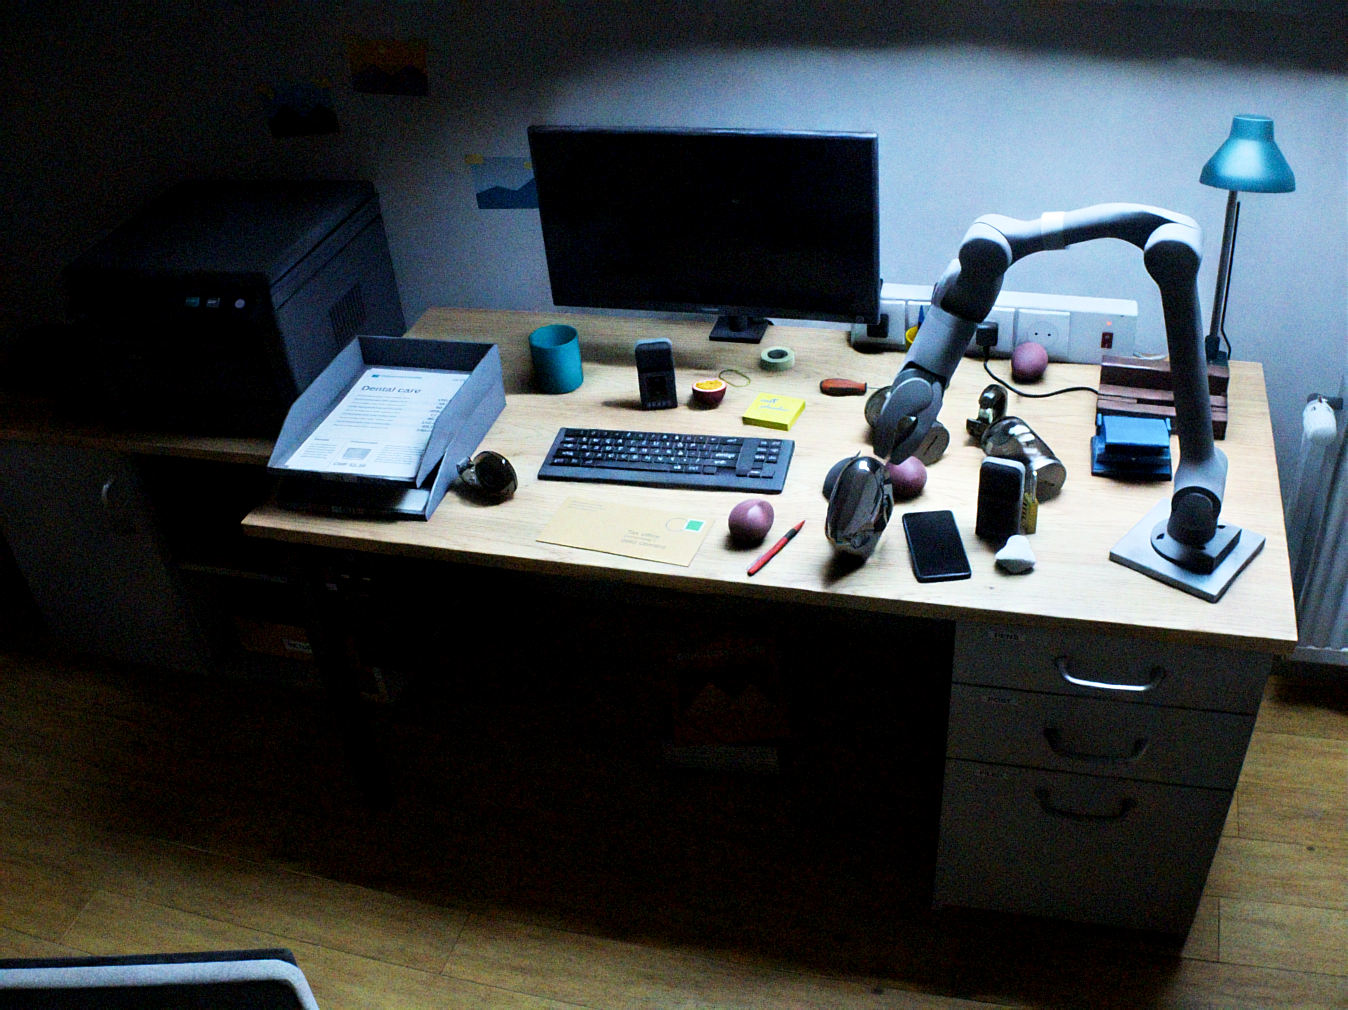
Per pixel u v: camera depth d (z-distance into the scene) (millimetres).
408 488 2073
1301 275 2066
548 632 2887
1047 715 1827
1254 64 1889
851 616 2782
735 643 2672
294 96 2410
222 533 2668
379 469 2011
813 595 1801
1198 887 1956
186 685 2844
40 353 2594
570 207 2140
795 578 1818
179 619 2693
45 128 2618
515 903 2298
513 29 2212
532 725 2660
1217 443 1979
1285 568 1728
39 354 2593
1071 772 1885
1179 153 2011
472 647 2869
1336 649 2338
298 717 2735
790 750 2539
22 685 2886
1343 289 2057
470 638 2894
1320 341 2124
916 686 2646
